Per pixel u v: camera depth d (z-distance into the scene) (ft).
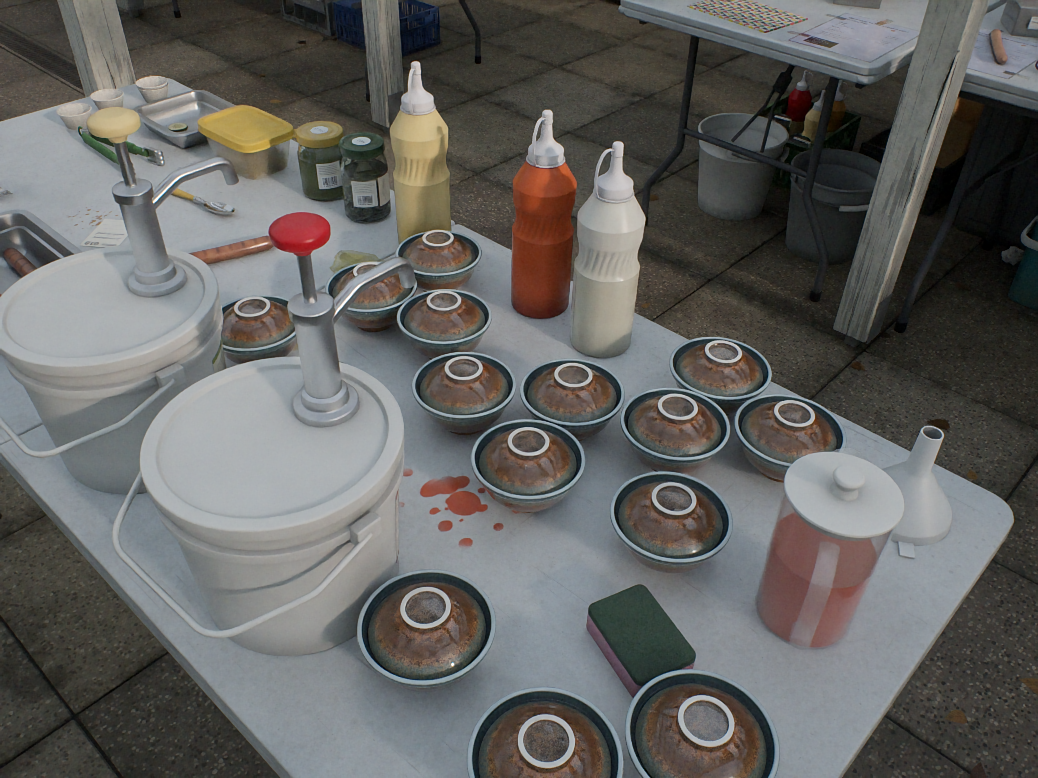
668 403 3.350
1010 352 8.155
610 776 2.333
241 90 12.516
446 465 3.444
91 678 5.442
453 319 3.776
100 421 3.038
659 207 10.136
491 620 2.668
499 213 9.959
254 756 5.082
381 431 2.656
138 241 3.080
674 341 4.085
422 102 4.155
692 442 3.255
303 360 2.580
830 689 2.733
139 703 5.320
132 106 5.999
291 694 2.686
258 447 2.593
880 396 7.640
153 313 3.095
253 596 2.568
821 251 8.410
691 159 11.096
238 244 4.525
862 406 7.534
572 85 12.886
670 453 3.249
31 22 14.528
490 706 2.452
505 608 2.939
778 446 3.247
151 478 2.472
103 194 5.053
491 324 4.160
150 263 3.137
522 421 3.349
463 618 2.627
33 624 5.730
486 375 3.484
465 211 9.980
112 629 5.712
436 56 13.679
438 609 2.619
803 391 7.670
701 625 2.903
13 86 12.477
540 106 12.281
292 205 4.995
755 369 3.590
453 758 2.542
